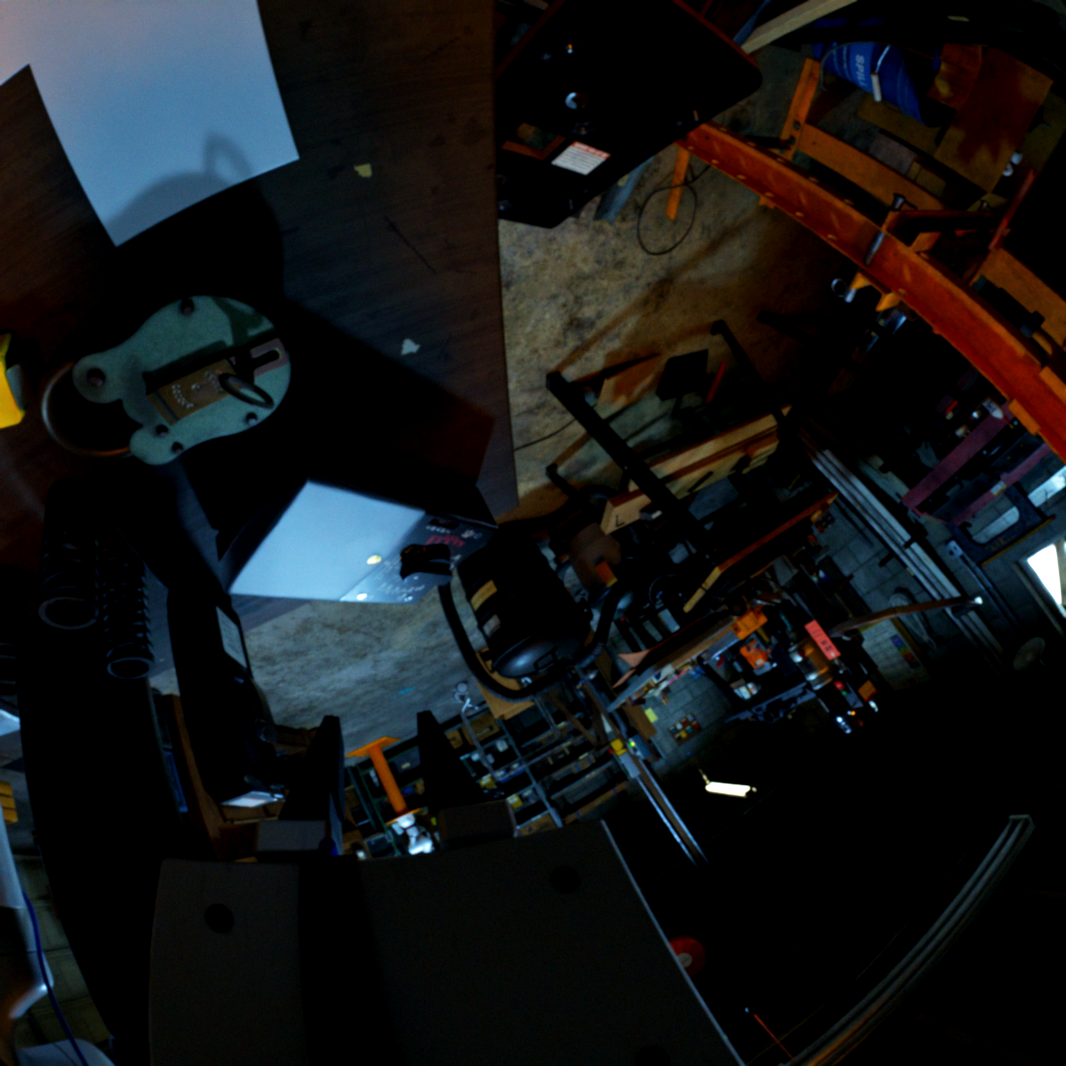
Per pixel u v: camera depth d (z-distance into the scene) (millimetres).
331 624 1900
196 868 62
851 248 769
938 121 865
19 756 986
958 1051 581
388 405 219
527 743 5015
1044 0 287
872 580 3233
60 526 113
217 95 80
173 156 84
